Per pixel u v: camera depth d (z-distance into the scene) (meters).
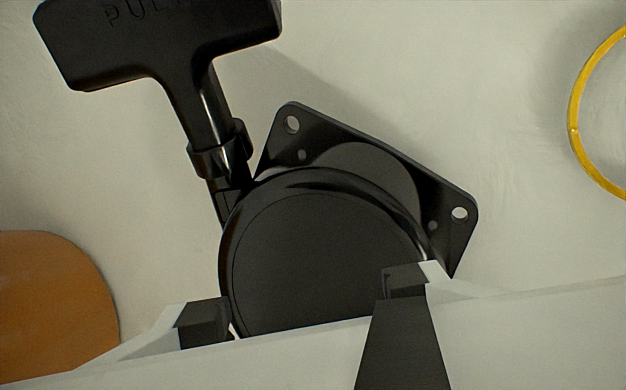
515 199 0.202
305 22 0.216
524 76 0.195
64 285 0.237
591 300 0.078
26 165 0.270
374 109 0.213
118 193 0.256
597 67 0.188
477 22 0.197
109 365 0.081
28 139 0.267
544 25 0.190
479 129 0.202
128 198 0.255
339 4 0.211
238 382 0.069
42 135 0.264
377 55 0.209
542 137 0.196
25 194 0.273
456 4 0.198
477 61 0.199
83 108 0.255
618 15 0.184
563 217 0.198
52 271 0.237
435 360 0.051
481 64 0.198
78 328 0.235
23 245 0.238
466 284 0.113
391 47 0.207
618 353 0.064
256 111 0.228
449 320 0.077
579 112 0.191
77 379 0.076
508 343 0.069
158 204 0.250
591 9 0.186
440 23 0.200
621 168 0.190
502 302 0.080
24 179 0.271
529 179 0.200
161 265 0.255
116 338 0.262
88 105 0.254
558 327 0.072
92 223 0.263
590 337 0.068
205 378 0.071
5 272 0.217
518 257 0.205
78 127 0.257
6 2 0.257
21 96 0.264
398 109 0.210
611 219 0.194
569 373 0.062
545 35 0.191
